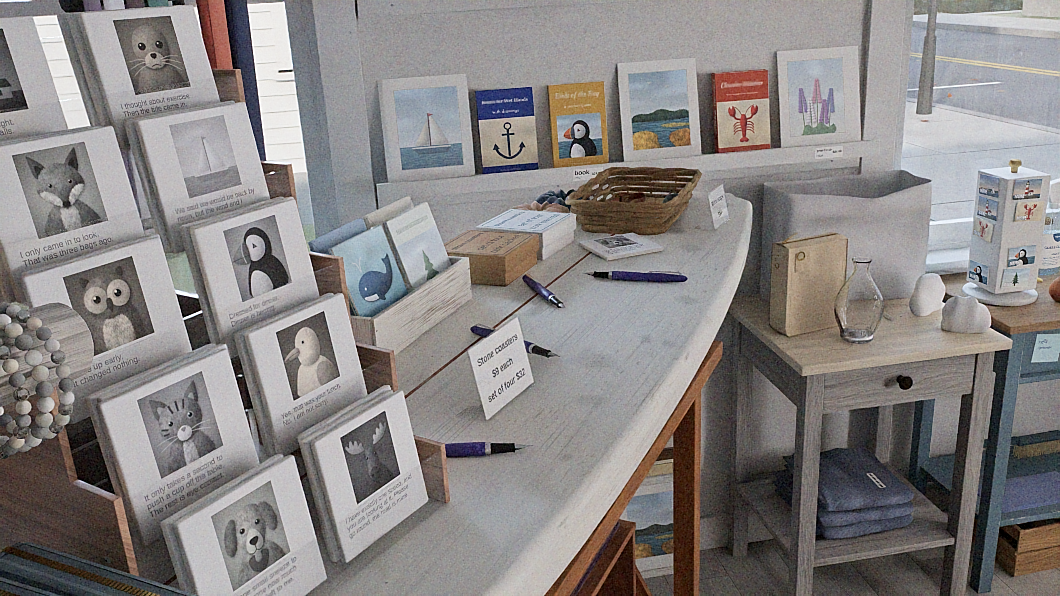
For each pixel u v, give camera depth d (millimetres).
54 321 474
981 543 2526
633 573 1513
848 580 2654
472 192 2245
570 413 957
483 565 720
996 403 2398
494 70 2273
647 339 1134
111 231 667
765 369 2410
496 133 2286
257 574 645
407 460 773
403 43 2215
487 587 695
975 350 2189
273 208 745
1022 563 2618
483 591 690
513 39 2258
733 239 1517
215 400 659
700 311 1215
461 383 1041
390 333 1113
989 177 2376
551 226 1474
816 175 2517
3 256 608
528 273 1405
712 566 2748
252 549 642
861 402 2212
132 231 680
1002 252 2377
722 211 1604
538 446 895
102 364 634
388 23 2194
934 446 2878
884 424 2729
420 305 1175
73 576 565
